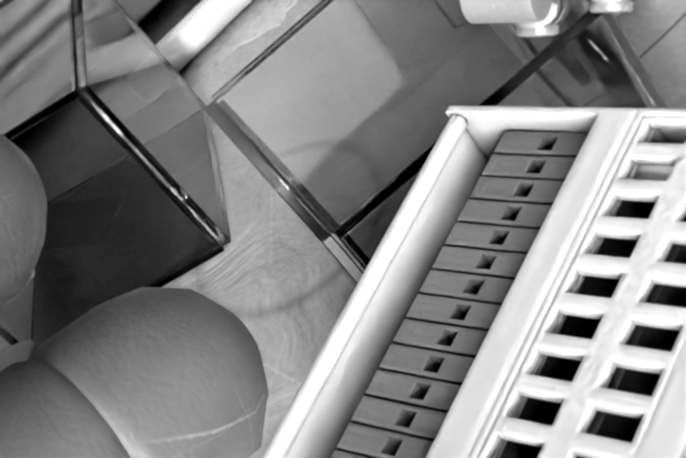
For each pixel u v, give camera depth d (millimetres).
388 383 235
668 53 395
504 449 219
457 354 232
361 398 250
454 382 228
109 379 71
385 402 232
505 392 214
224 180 471
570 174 236
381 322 252
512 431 209
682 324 205
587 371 208
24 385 71
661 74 392
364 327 249
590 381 207
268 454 234
